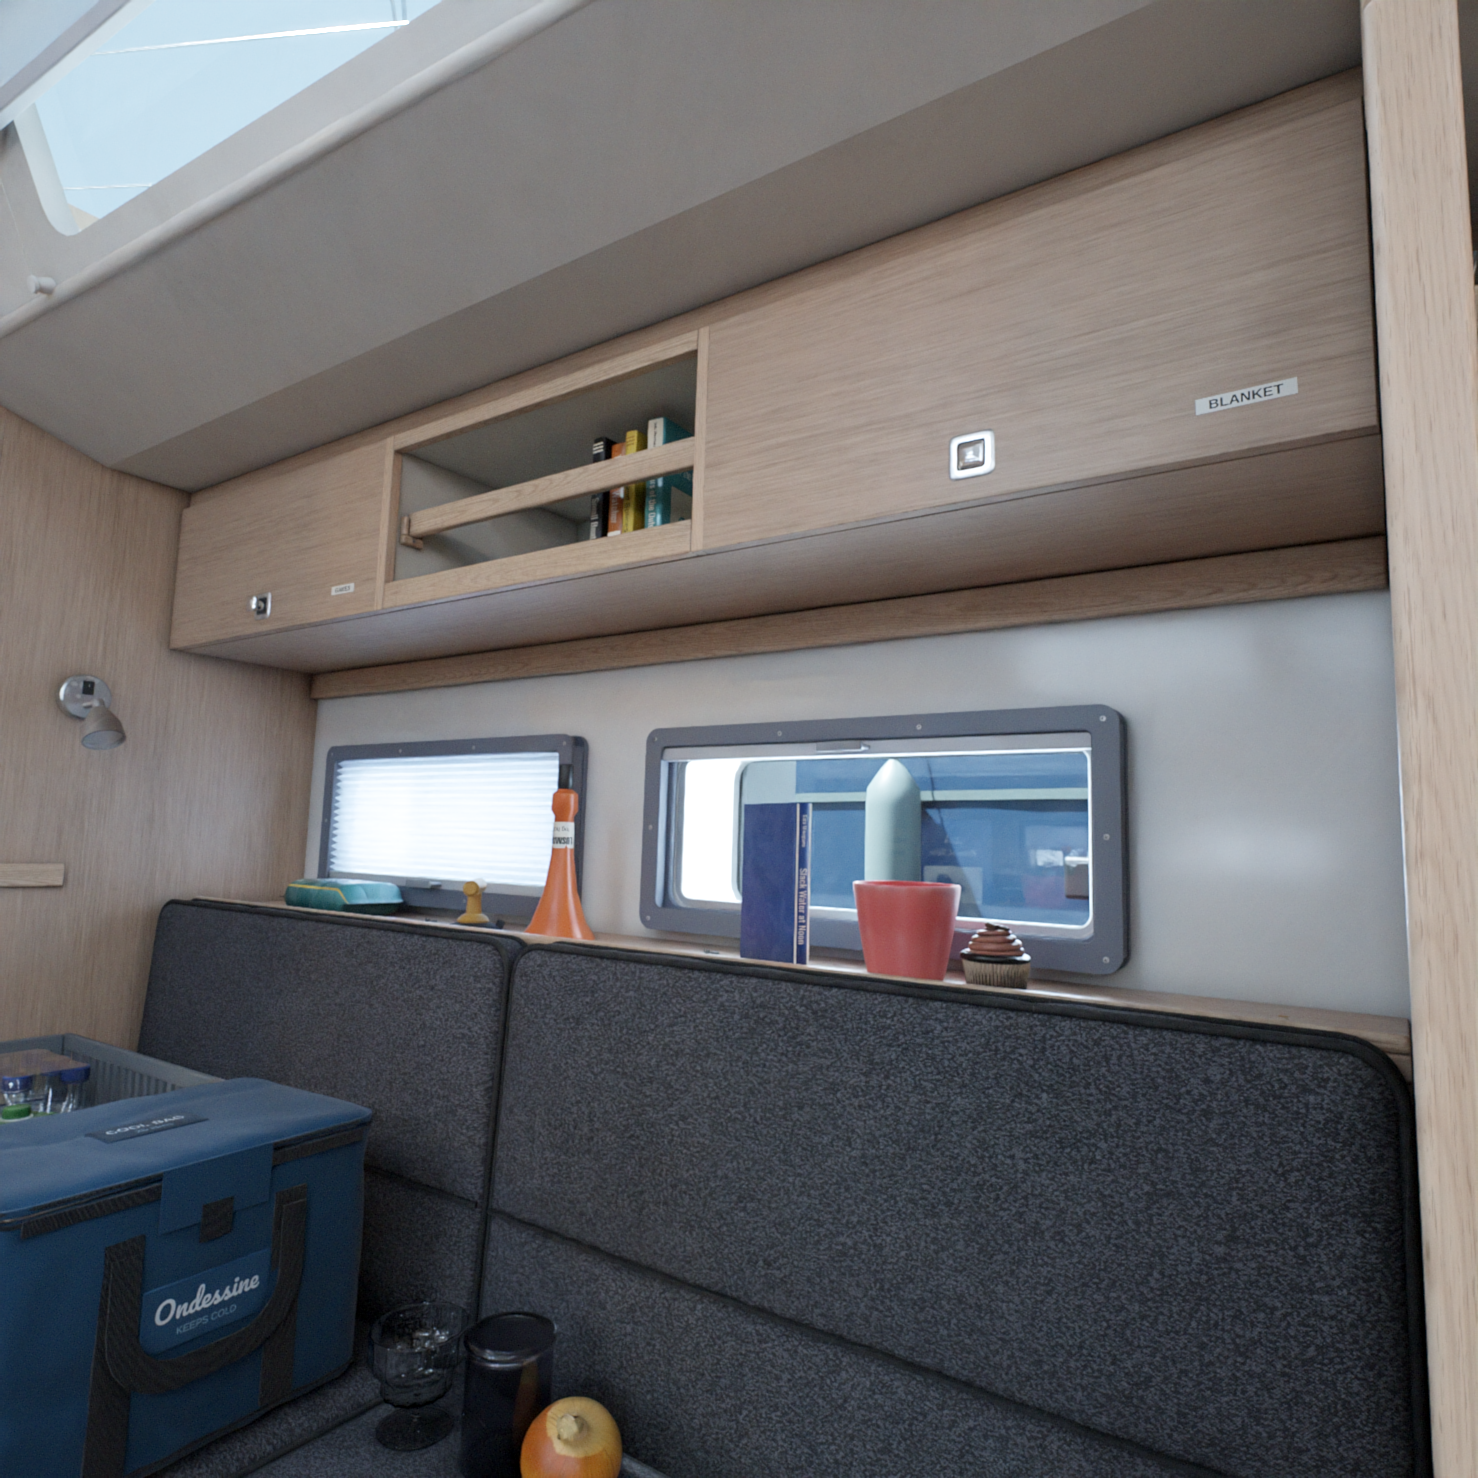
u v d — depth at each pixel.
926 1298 0.754
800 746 1.175
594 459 1.210
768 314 0.959
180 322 1.168
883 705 1.149
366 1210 1.148
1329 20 0.657
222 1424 0.851
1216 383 0.710
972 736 1.051
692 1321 0.873
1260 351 0.696
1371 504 0.794
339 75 0.855
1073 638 1.028
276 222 0.986
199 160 0.976
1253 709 0.922
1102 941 0.944
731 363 0.979
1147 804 0.967
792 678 1.227
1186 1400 0.647
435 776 1.575
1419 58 0.318
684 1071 0.919
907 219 0.879
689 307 1.035
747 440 0.956
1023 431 0.792
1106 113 0.745
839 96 0.749
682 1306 0.882
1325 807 0.880
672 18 0.718
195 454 1.487
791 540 0.935
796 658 1.227
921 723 1.080
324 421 1.352
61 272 1.150
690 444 1.040
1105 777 0.960
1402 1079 0.651
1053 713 0.996
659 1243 0.905
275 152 0.919
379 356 1.162
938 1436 0.734
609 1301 0.929
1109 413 0.753
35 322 1.226
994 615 1.062
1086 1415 0.682
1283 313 0.690
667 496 1.147
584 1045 0.996
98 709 1.449
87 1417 0.759
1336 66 0.695
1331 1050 0.647
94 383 1.330
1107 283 0.765
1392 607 0.308
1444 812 0.292
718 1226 0.871
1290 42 0.675
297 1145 0.921
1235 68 0.699
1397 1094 0.622
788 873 1.027
